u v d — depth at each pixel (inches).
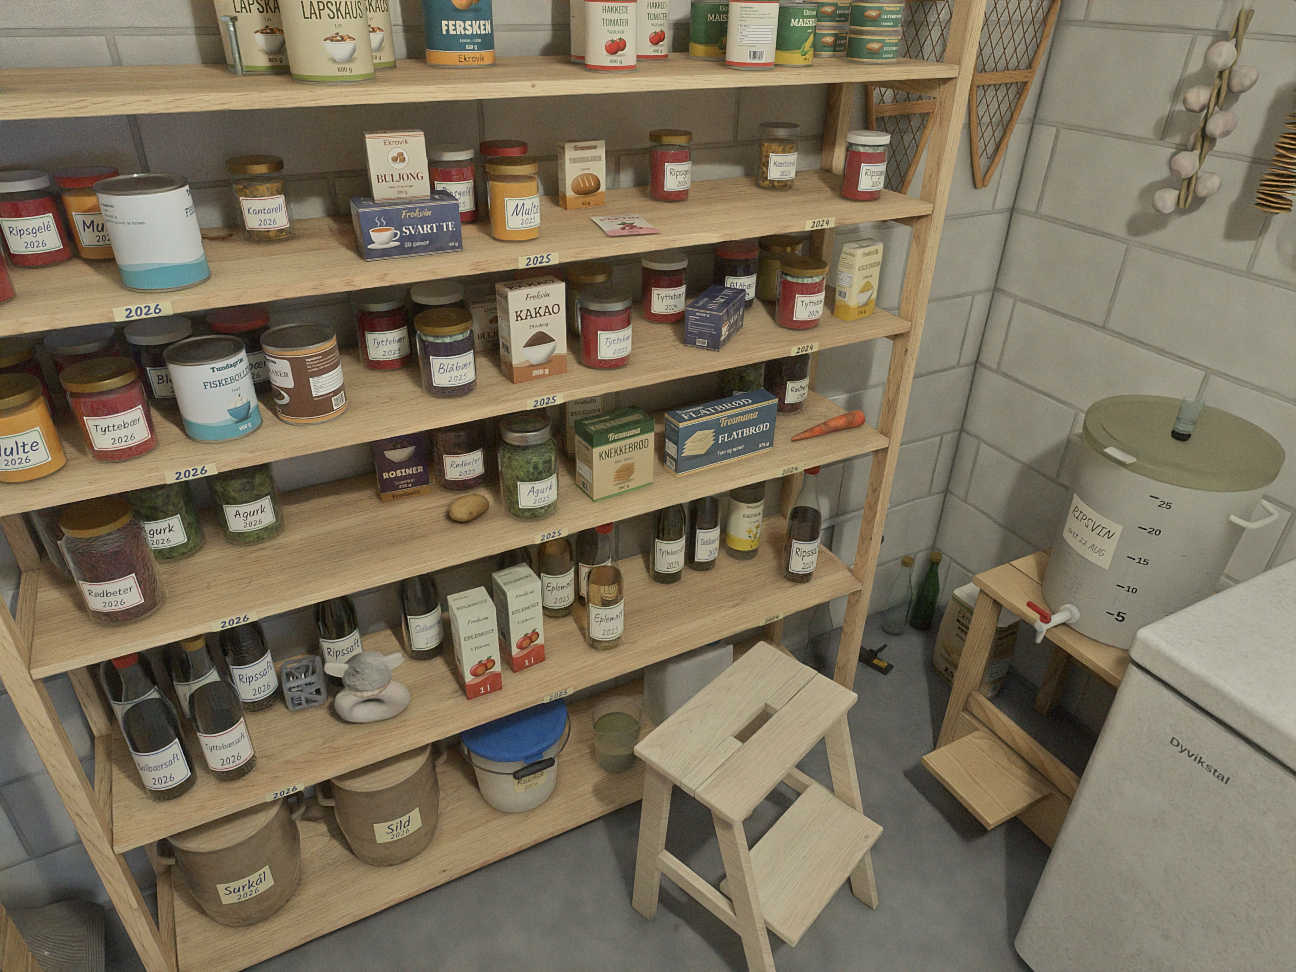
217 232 50.08
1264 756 45.89
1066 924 61.21
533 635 65.63
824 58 57.60
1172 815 51.46
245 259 45.74
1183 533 60.14
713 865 74.65
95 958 63.70
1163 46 67.03
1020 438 87.79
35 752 61.36
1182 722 49.45
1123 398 68.08
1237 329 66.99
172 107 36.83
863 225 74.63
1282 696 45.99
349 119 51.94
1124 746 53.36
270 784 57.06
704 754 59.95
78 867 67.51
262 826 61.05
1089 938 59.59
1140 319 73.71
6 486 42.21
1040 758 73.65
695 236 52.05
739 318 61.43
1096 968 59.66
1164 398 67.88
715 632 70.95
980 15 54.24
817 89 66.19
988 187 79.54
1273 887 46.90
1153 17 67.19
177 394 45.29
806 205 58.67
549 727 71.65
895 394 67.79
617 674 67.25
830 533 92.37
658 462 65.47
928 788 82.13
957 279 83.31
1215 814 48.95
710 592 75.46
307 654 67.76
